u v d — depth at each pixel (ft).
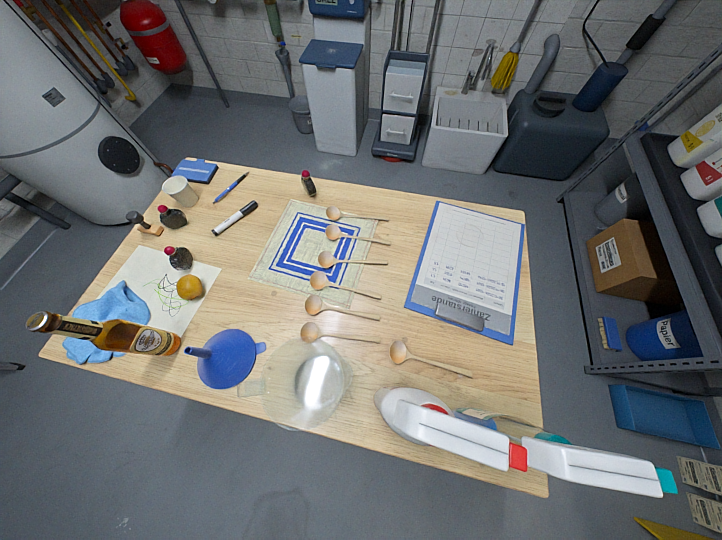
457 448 0.594
